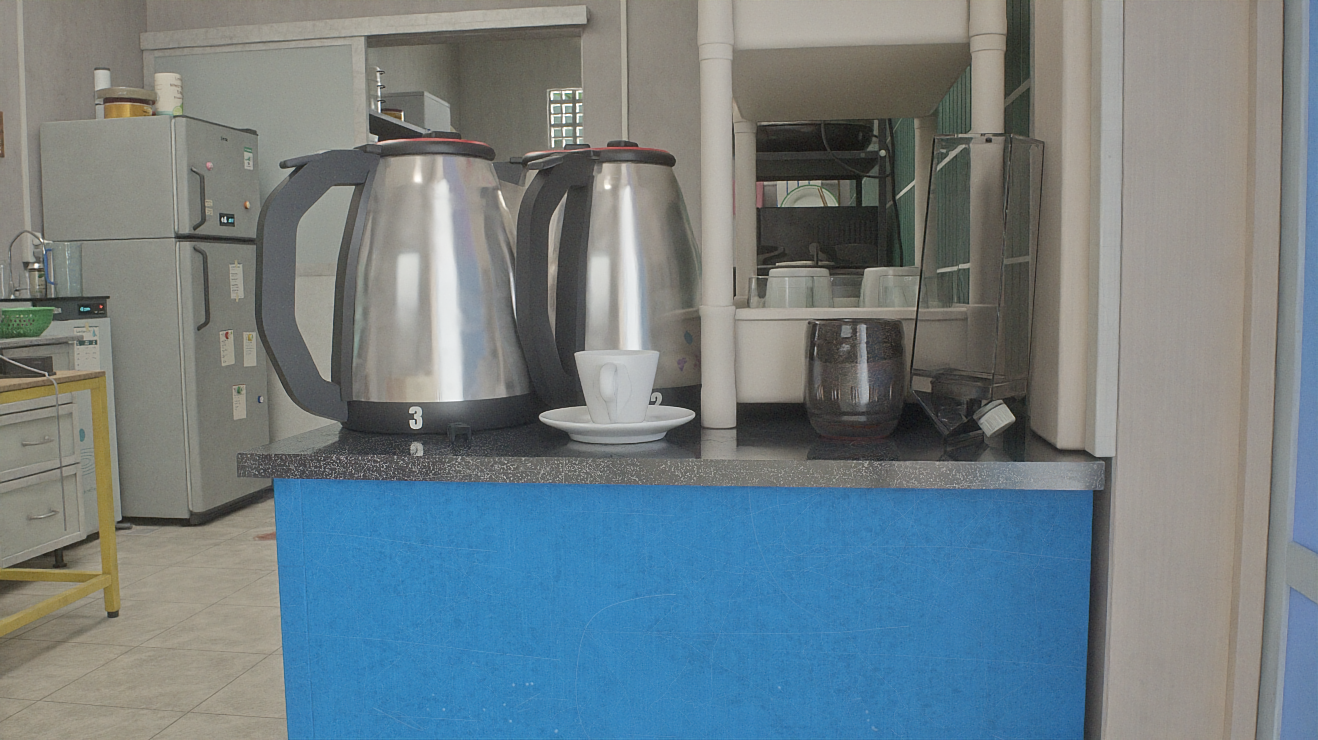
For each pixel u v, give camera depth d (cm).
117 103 427.6
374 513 78.0
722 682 75.5
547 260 88.9
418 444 80.5
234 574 363.5
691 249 96.6
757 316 87.0
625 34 472.8
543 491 76.1
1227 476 69.1
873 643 73.8
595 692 76.9
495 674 77.8
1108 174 68.5
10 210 416.4
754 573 74.5
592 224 93.2
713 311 86.0
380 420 85.4
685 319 94.9
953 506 72.2
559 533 76.2
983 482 70.0
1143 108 67.8
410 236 85.0
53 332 386.5
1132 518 70.2
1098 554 73.5
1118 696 71.4
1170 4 67.0
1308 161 63.6
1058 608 71.8
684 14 469.9
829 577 73.8
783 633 74.6
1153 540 70.1
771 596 74.5
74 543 407.6
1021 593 72.1
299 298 500.8
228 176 451.8
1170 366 69.0
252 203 472.3
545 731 77.7
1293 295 65.0
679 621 75.5
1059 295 72.6
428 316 84.6
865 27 84.5
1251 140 66.4
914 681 73.6
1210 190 67.7
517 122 833.0
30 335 356.4
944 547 72.5
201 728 235.7
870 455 73.0
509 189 94.5
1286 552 66.0
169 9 503.0
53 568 370.9
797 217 238.9
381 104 646.4
